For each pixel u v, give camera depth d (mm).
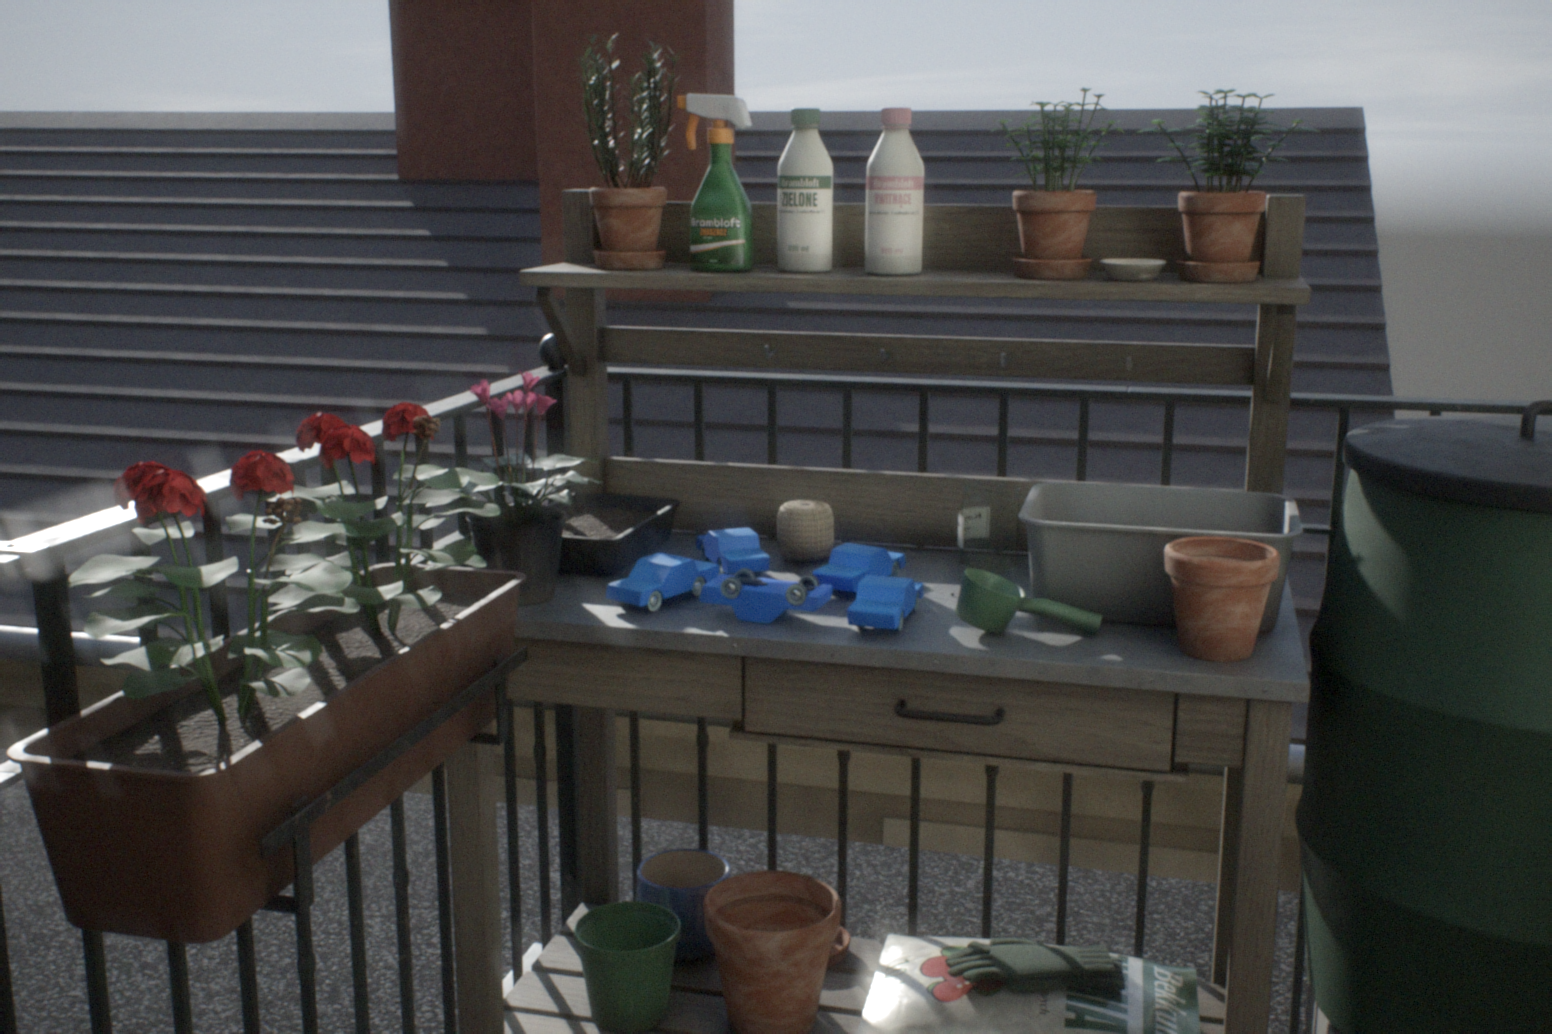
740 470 2231
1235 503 1967
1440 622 1595
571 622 1833
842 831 2387
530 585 1892
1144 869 2279
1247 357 2025
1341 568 1739
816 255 2034
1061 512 2022
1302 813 1837
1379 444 1705
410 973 1990
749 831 3194
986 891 2349
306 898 1277
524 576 1689
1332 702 1734
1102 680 1685
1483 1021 1639
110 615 1217
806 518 2076
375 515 1850
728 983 2036
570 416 2253
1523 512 1537
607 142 2052
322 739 1317
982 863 3054
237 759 1184
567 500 1849
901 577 2028
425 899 2909
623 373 2296
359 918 1851
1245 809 1696
